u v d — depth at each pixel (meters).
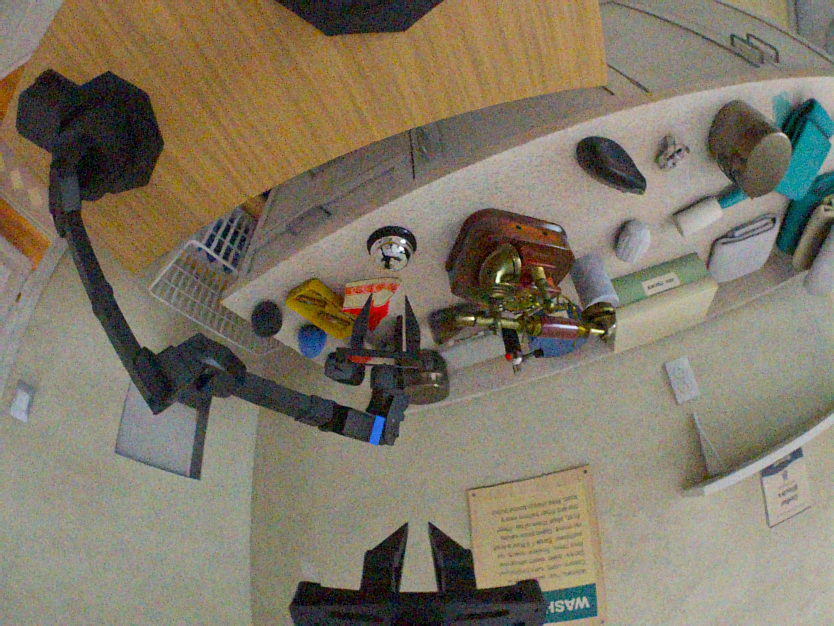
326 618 0.140
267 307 0.658
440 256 0.607
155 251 0.515
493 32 0.289
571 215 0.533
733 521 0.447
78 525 0.514
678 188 0.466
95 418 0.719
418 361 0.855
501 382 0.903
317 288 0.618
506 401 0.904
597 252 0.609
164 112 0.312
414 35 0.293
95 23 0.159
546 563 0.636
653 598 0.464
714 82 0.298
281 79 0.319
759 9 0.447
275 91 0.331
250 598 0.939
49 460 0.511
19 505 0.347
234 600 0.876
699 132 0.365
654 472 0.620
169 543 0.782
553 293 0.518
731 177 0.376
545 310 0.457
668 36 0.442
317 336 0.741
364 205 0.538
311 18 0.256
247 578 0.981
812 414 0.411
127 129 0.295
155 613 0.582
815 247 0.400
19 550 0.272
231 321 1.273
